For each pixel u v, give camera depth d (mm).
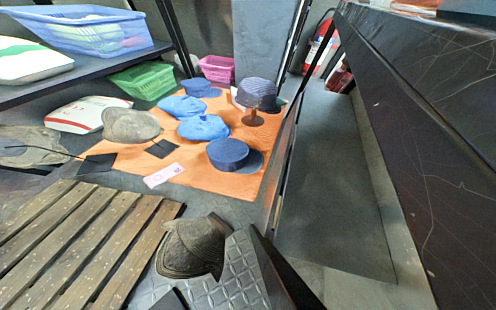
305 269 379
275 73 843
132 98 809
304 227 257
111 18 509
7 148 348
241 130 712
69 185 439
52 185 434
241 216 451
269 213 281
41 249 337
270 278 117
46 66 412
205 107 770
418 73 54
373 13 119
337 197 302
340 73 1676
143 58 651
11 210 405
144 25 649
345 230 260
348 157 381
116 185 479
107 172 506
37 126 377
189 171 537
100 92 742
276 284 102
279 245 236
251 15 616
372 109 72
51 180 470
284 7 569
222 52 1011
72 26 452
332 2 829
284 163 364
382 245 250
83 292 299
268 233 257
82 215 390
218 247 237
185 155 582
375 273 223
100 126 622
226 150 514
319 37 901
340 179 332
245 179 536
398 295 213
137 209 412
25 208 389
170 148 588
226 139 561
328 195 303
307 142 405
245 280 354
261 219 344
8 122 518
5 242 348
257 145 655
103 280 317
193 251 204
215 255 224
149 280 338
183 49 811
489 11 68
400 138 51
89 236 361
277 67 806
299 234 249
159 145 563
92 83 699
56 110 574
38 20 459
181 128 591
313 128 450
